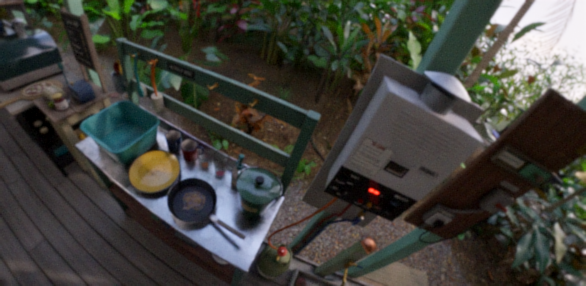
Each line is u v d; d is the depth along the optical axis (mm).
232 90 731
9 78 953
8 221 1003
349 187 665
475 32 388
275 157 851
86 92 1058
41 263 928
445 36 429
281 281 1345
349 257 1046
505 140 468
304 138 711
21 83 1036
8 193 1130
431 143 460
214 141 2397
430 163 492
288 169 832
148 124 990
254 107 737
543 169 434
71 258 1025
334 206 957
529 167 455
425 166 504
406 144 493
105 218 1309
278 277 1365
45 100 997
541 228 1470
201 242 697
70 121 1021
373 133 520
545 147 417
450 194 657
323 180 883
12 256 878
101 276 1022
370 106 572
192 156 945
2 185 1149
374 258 1216
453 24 404
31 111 1216
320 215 1084
